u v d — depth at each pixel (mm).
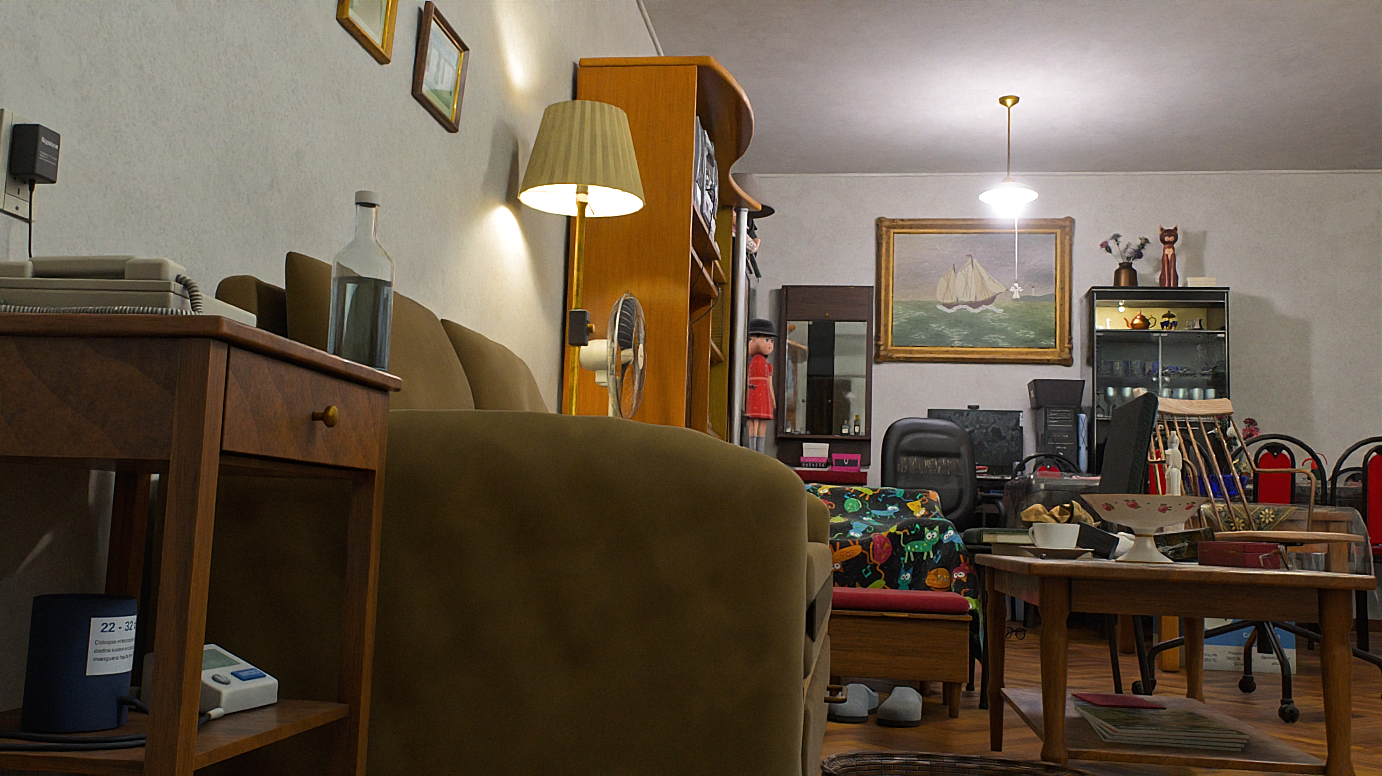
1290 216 7825
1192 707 2523
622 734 1643
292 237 2273
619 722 1644
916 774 1645
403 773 1676
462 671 1682
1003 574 2584
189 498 1203
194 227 1941
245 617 1731
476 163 3343
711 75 4443
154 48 1825
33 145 1510
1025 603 6749
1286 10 5539
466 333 2645
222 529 1752
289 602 1724
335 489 1734
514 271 3728
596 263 4316
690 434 1714
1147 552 2070
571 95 4411
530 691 1665
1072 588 1967
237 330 1241
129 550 1674
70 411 1245
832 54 6204
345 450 1537
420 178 2923
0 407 1255
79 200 1658
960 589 3517
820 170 8182
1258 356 7752
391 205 2746
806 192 8261
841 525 3943
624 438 1709
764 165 8114
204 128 1966
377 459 1645
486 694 1672
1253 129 7109
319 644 1711
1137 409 3474
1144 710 2277
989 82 6512
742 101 4701
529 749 1654
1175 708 2497
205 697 1477
